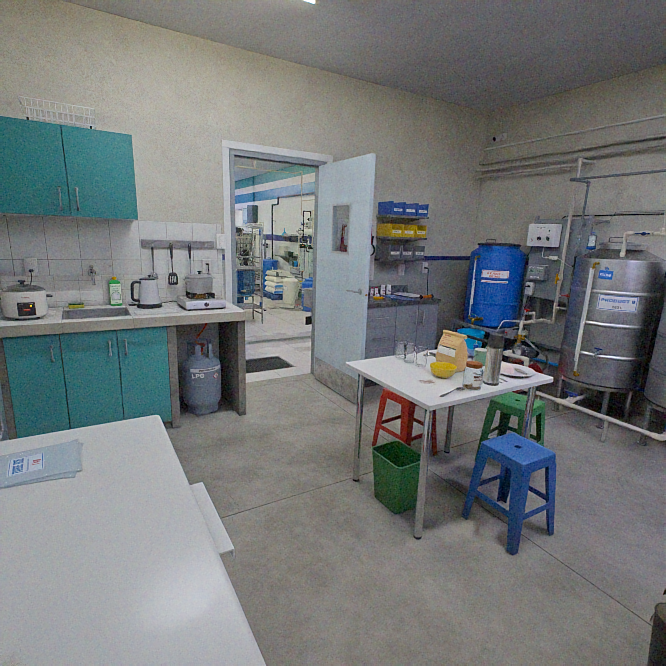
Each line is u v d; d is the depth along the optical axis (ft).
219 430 10.366
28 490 3.204
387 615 5.513
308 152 12.499
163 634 2.113
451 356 7.564
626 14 8.813
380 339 13.107
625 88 11.893
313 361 14.571
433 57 11.115
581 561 6.584
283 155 12.178
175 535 2.784
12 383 8.521
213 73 10.811
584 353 11.170
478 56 10.978
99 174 9.222
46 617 2.188
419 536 6.887
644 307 10.485
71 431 4.126
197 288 10.625
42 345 8.632
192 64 10.532
